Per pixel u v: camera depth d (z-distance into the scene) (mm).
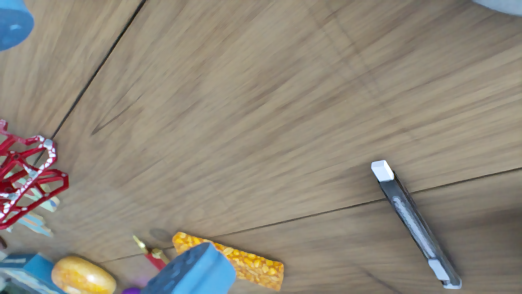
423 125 153
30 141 293
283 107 175
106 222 405
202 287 66
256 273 313
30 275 678
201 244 79
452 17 118
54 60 216
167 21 162
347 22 132
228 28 153
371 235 230
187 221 320
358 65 143
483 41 120
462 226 192
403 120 155
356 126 167
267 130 192
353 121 166
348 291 305
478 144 150
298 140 189
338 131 174
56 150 310
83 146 285
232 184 245
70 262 565
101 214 391
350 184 200
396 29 127
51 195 311
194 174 254
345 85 153
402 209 188
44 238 580
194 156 237
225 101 187
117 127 245
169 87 195
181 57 175
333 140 179
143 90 205
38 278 668
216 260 72
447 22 119
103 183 326
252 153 211
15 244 715
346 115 164
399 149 168
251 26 148
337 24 134
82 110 246
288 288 350
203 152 229
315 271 300
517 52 118
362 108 158
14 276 788
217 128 206
